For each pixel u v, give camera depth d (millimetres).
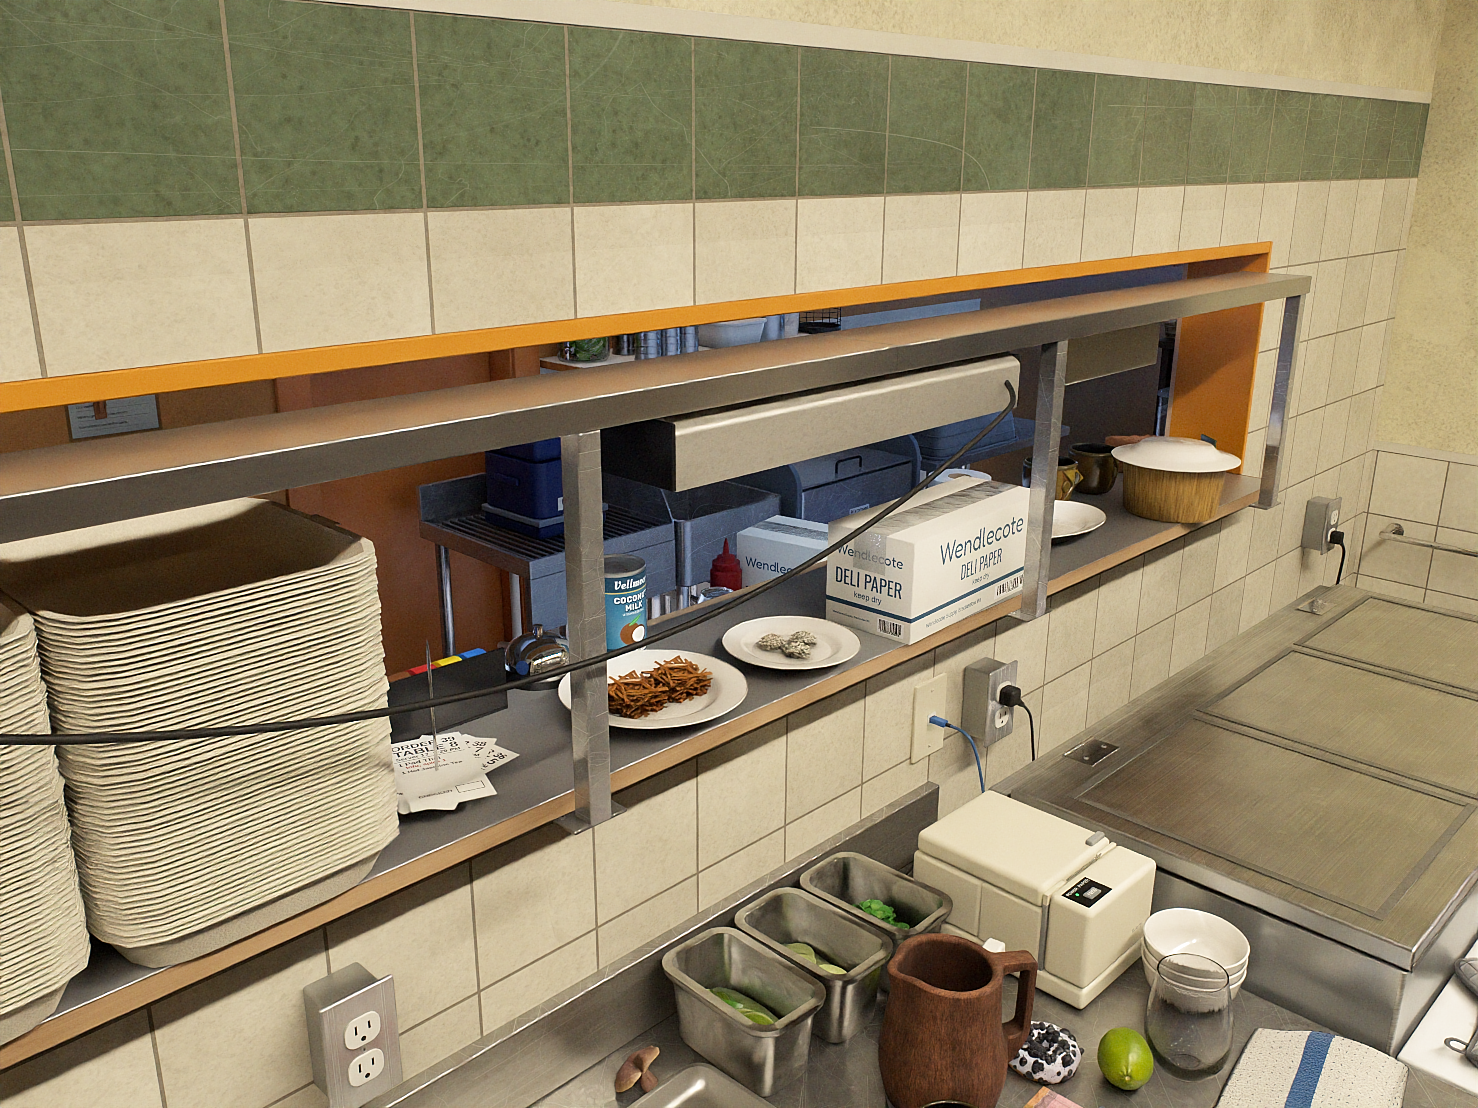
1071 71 1642
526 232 1086
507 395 999
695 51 1178
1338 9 2206
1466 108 2600
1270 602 2606
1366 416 2788
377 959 1141
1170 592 2230
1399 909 1420
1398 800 1659
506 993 1267
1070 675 2018
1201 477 1994
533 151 1073
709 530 3568
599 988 1333
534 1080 1292
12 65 784
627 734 1283
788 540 2138
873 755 1656
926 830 1560
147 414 2924
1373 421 2830
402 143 985
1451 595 2823
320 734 933
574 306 1141
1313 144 2255
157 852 862
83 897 881
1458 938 1532
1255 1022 1430
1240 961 1396
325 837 959
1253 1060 1345
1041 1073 1325
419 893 1159
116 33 823
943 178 1494
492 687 961
